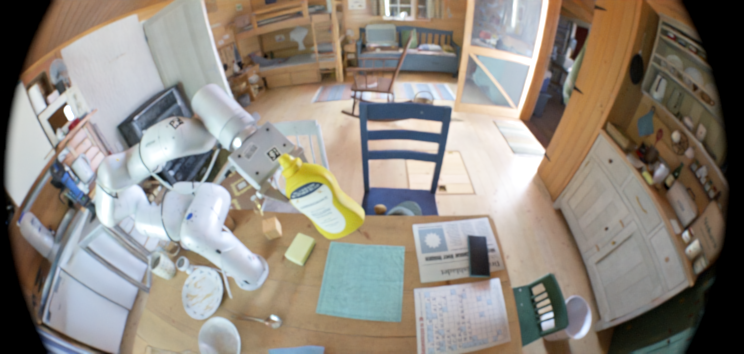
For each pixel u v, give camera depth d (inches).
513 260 48.70
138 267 42.67
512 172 72.79
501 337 15.72
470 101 100.48
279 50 156.20
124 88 45.85
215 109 11.88
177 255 23.75
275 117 112.83
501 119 101.81
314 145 90.13
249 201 69.18
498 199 64.27
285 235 26.83
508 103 97.54
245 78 122.44
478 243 23.85
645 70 18.22
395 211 38.34
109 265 25.22
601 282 30.75
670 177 15.66
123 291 33.21
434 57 136.07
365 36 148.33
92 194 27.26
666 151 17.54
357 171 77.20
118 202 11.30
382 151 40.31
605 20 22.03
